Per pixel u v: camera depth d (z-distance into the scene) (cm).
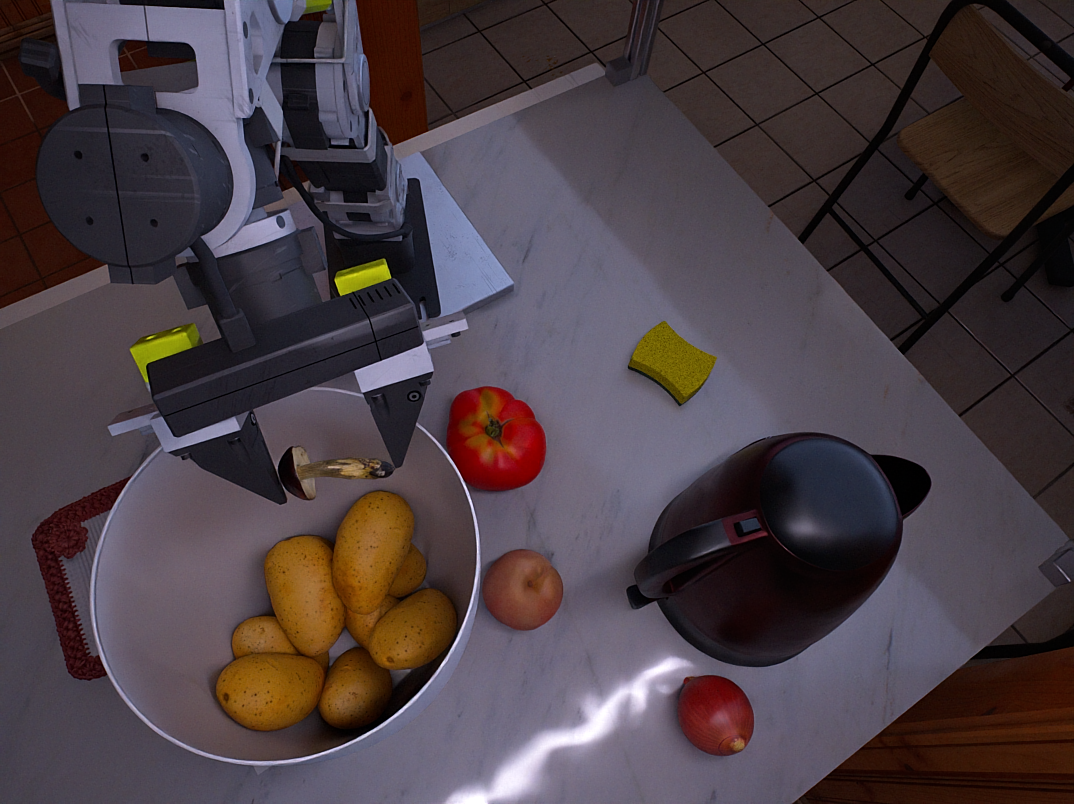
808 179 218.9
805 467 61.7
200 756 72.1
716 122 226.1
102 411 86.2
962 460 90.6
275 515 70.9
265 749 56.2
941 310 171.3
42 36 220.1
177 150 28.9
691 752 75.1
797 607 63.1
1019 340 200.0
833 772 121.6
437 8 231.7
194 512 60.9
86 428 85.2
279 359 35.0
